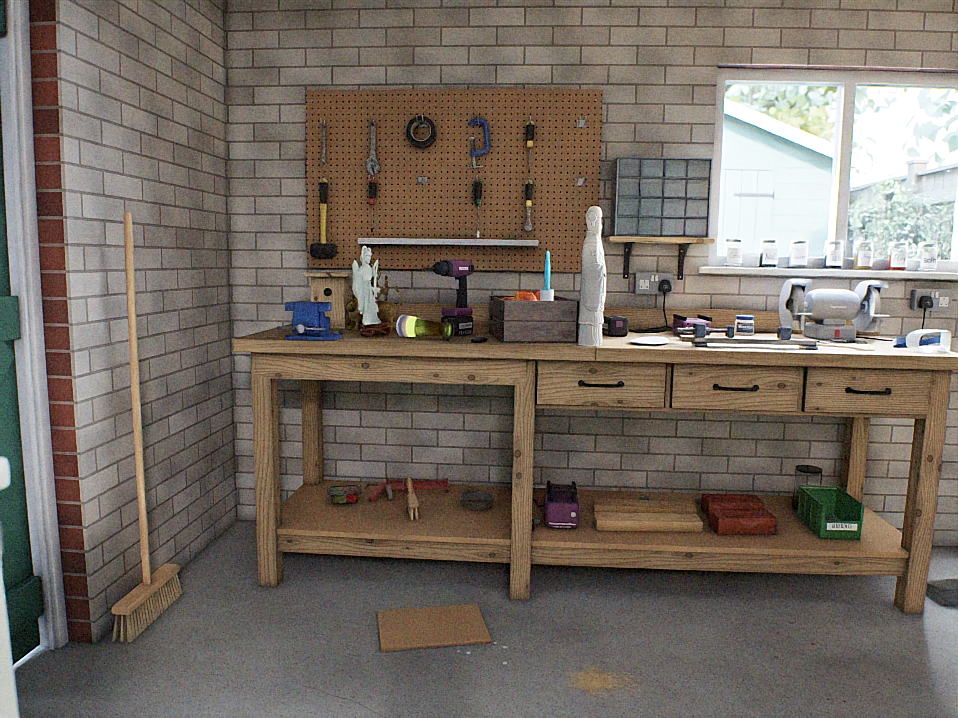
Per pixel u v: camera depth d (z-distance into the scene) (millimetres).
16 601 1938
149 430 2416
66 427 2030
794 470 2971
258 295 3040
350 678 1984
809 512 2581
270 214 2989
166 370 2524
